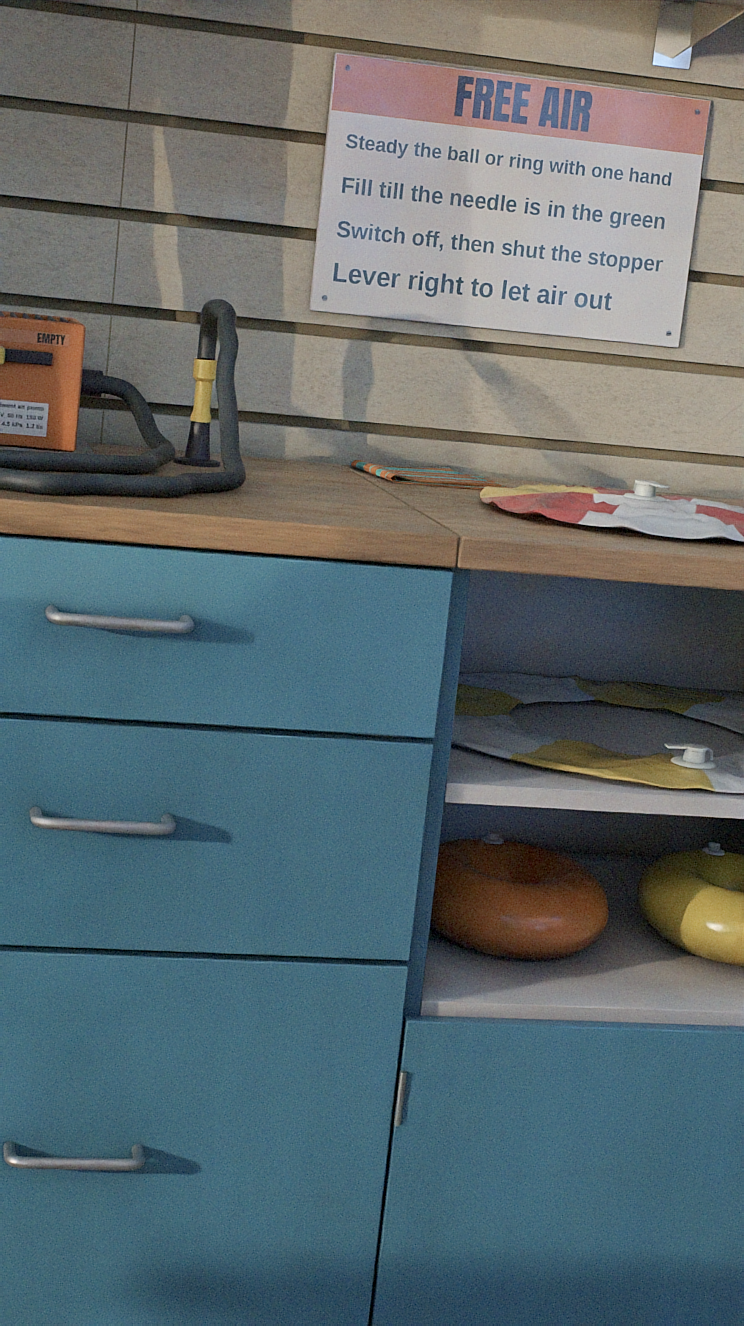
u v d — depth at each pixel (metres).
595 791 1.903
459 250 2.329
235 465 1.962
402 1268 1.938
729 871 2.225
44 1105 1.842
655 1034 1.939
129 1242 1.883
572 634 2.419
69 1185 1.861
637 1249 1.980
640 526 1.943
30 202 2.253
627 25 2.321
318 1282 1.925
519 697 2.249
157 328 2.291
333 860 1.847
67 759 1.785
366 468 2.264
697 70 2.345
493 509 2.044
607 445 2.425
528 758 1.963
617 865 2.431
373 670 1.820
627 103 2.332
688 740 2.164
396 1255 1.934
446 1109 1.915
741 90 2.372
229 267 2.292
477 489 2.220
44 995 1.823
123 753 1.793
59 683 1.771
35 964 1.816
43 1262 1.871
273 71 2.260
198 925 1.836
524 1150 1.937
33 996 1.821
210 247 2.284
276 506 1.880
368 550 1.797
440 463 2.379
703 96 2.353
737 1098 1.968
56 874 1.803
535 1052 1.920
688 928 2.098
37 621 1.757
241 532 1.774
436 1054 1.902
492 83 2.300
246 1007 1.859
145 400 2.153
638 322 2.383
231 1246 1.902
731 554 1.885
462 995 1.937
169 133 2.253
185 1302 1.904
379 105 2.282
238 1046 1.865
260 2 2.243
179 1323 1.907
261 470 2.178
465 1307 1.958
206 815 1.818
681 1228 1.984
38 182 2.238
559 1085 1.931
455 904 2.047
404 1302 1.945
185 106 2.250
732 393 2.427
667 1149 1.965
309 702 1.815
